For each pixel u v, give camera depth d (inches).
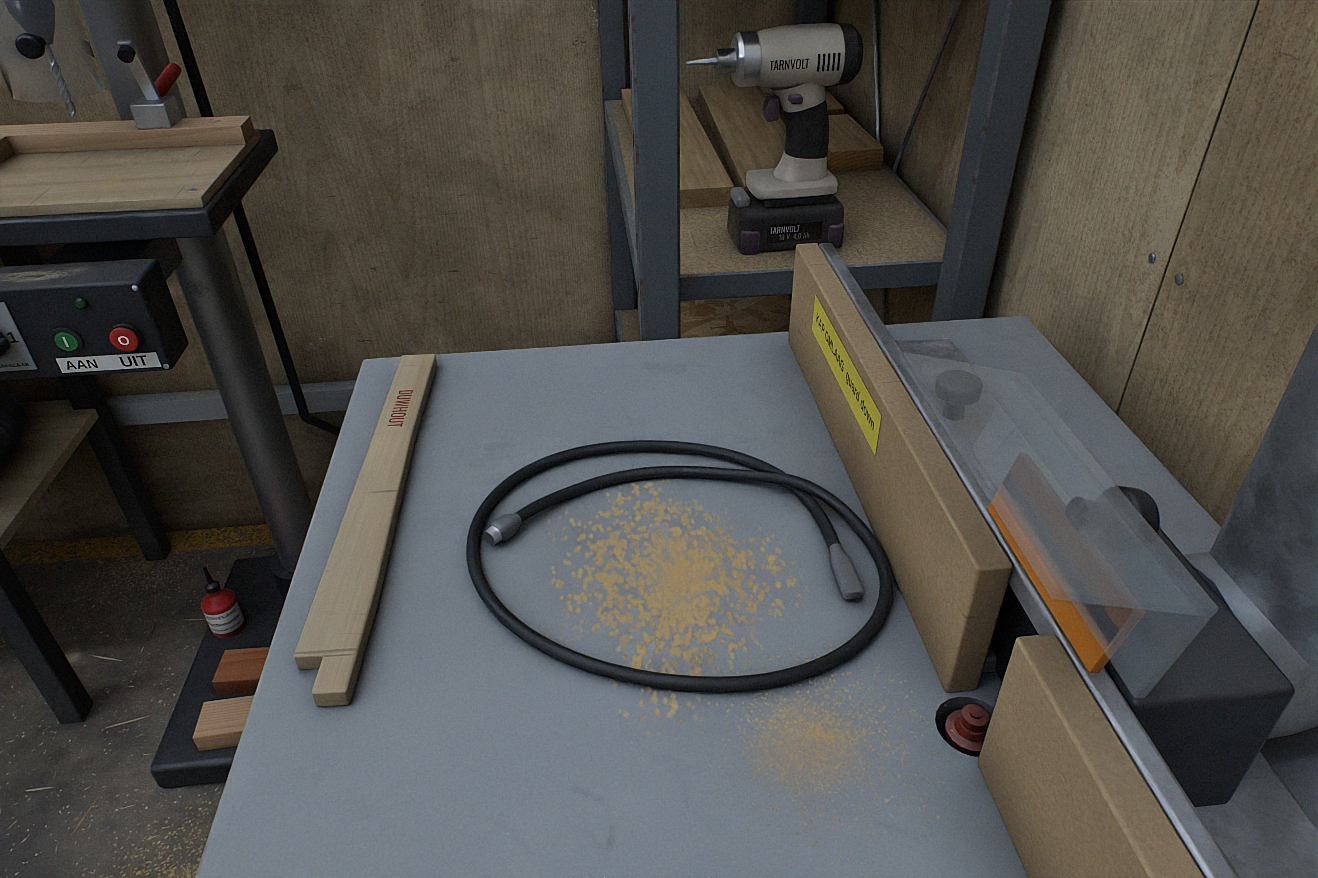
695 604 20.39
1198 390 25.18
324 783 16.87
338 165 59.99
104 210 37.26
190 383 68.19
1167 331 26.32
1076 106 30.17
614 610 20.28
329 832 16.07
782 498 23.44
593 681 18.70
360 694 18.52
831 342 24.72
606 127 58.07
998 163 33.11
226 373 55.37
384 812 16.36
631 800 16.48
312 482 74.68
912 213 41.01
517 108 59.08
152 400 67.52
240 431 58.00
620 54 55.59
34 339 37.07
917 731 17.59
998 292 36.75
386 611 20.40
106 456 67.00
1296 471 14.39
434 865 15.54
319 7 54.47
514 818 16.23
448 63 57.05
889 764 17.01
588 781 16.81
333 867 15.54
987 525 17.21
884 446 20.92
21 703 61.87
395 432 25.33
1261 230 22.46
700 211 41.61
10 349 37.13
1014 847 15.65
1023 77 31.37
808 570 21.26
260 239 62.34
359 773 17.03
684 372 28.62
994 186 33.61
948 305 36.53
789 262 36.96
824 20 55.71
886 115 48.20
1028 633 17.00
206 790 56.19
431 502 23.53
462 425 26.39
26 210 36.94
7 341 36.35
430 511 23.23
